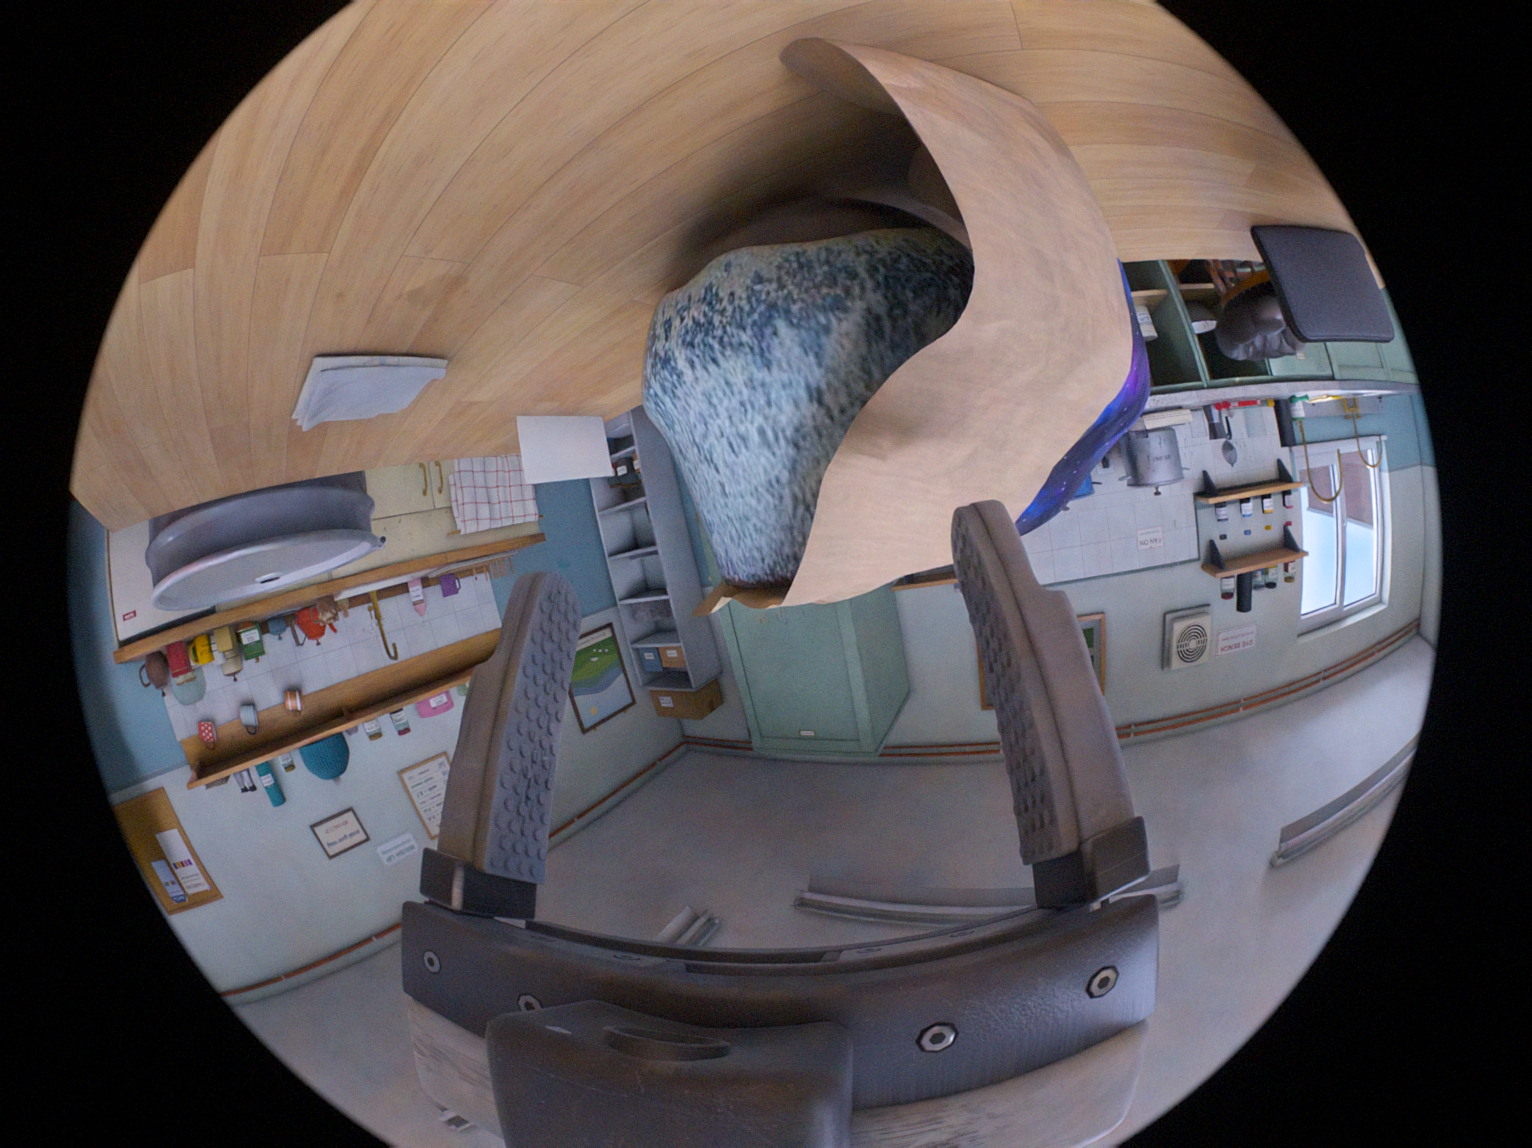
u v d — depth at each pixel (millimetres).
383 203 96
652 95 101
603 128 113
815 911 1440
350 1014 482
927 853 1614
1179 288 862
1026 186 69
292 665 1162
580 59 71
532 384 370
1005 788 1856
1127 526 1606
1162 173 109
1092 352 89
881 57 63
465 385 315
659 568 2979
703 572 2828
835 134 140
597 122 109
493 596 2153
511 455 1650
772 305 151
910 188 184
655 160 143
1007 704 74
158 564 212
